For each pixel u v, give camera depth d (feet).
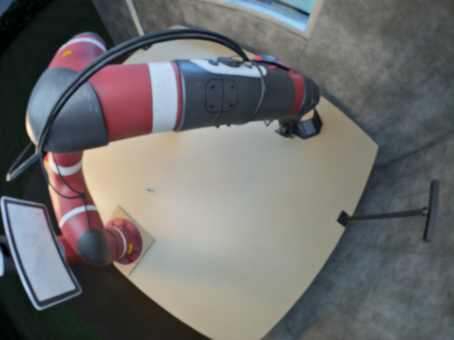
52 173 1.143
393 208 2.427
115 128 0.538
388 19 1.088
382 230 2.433
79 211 1.242
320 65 2.692
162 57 3.084
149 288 2.219
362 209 3.451
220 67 0.657
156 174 2.578
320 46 2.339
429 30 0.662
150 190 2.415
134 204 2.482
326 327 2.044
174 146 2.669
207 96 0.635
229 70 0.670
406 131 2.284
